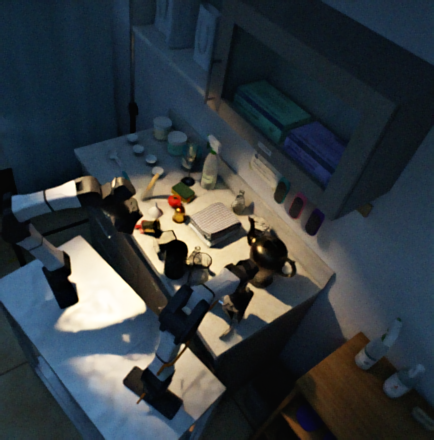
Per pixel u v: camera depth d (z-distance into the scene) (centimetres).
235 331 139.2
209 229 159.5
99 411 120.5
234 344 135.9
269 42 102.0
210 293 104.4
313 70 93.8
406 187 113.5
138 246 160.4
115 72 252.5
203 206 177.2
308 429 147.5
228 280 112.4
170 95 205.6
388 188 115.8
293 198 155.3
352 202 105.2
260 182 169.0
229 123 128.4
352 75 85.9
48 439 186.9
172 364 107.7
